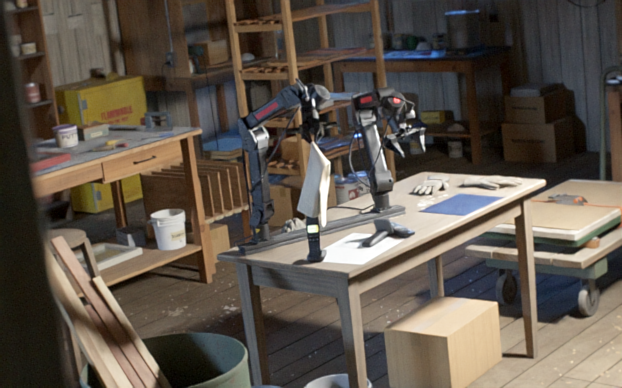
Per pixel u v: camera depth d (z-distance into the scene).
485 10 9.066
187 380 4.001
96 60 9.024
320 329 5.693
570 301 5.672
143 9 8.907
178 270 6.955
